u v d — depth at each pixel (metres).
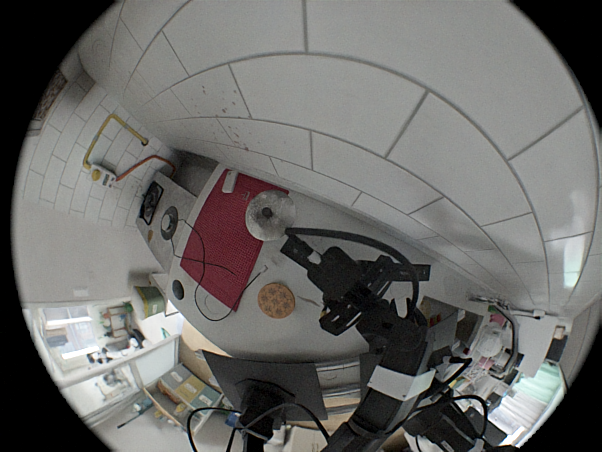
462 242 0.191
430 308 0.469
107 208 0.215
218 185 0.395
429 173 0.125
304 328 0.316
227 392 0.219
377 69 0.055
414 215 0.222
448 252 0.265
